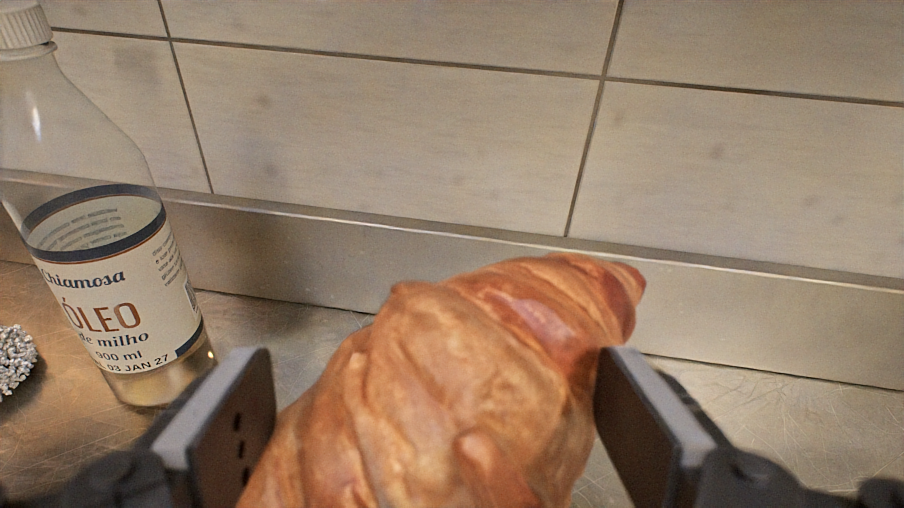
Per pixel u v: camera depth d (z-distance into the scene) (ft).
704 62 0.995
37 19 0.776
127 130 1.318
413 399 0.329
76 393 1.231
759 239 1.211
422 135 1.190
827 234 1.174
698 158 1.115
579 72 1.046
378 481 0.324
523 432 0.339
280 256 1.404
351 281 1.418
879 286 1.163
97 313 1.001
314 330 1.429
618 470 0.338
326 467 0.343
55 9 1.149
